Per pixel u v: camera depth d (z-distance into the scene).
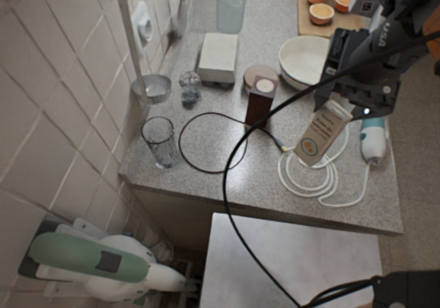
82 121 0.405
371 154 0.585
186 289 0.744
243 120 0.677
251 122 0.661
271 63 0.774
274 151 0.634
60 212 0.389
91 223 0.487
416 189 1.537
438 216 1.460
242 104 0.702
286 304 0.481
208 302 0.484
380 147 0.580
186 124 0.666
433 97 1.865
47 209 0.363
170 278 0.442
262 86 0.575
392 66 0.291
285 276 0.504
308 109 0.693
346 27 0.823
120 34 0.472
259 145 0.642
